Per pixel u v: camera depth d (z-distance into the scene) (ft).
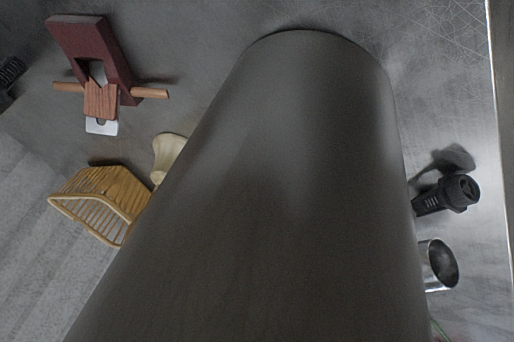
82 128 1.750
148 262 0.581
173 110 1.448
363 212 0.587
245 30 1.061
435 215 1.510
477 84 0.990
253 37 1.072
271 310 0.453
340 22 0.959
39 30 1.300
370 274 0.515
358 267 0.514
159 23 1.127
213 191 0.631
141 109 1.501
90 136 1.789
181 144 1.566
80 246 2.393
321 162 0.639
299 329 0.437
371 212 0.597
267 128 0.713
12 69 1.439
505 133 4.608
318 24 0.981
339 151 0.667
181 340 0.447
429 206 1.327
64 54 1.364
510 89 4.119
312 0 0.933
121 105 1.412
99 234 2.175
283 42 0.969
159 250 0.587
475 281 1.855
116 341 0.491
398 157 0.793
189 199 0.647
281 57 0.911
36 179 2.226
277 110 0.750
